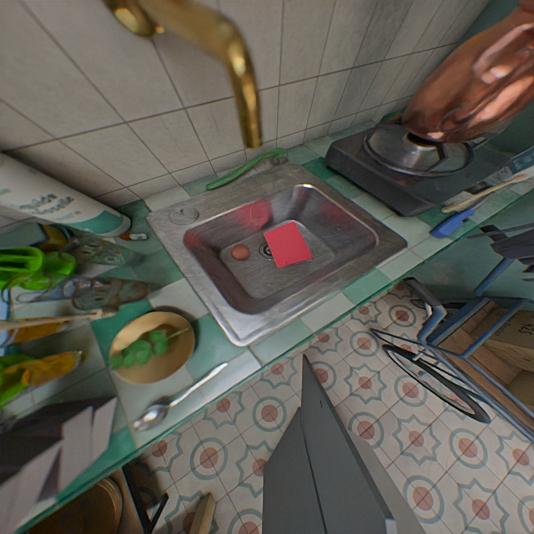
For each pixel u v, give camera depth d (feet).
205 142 0.963
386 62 1.074
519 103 0.635
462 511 2.257
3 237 0.792
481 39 0.587
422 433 2.591
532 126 1.226
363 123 1.524
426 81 0.740
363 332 3.202
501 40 0.553
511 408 1.623
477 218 1.063
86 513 1.922
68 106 0.596
